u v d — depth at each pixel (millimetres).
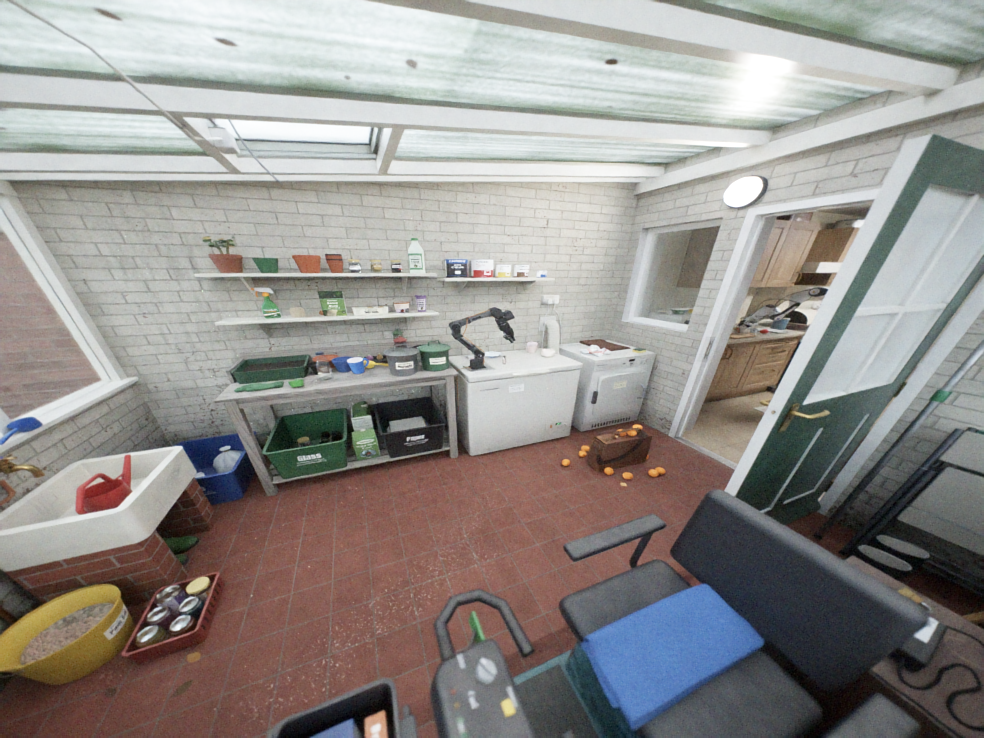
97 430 1523
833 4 782
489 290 2347
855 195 1420
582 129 1303
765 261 2830
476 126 1167
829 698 769
